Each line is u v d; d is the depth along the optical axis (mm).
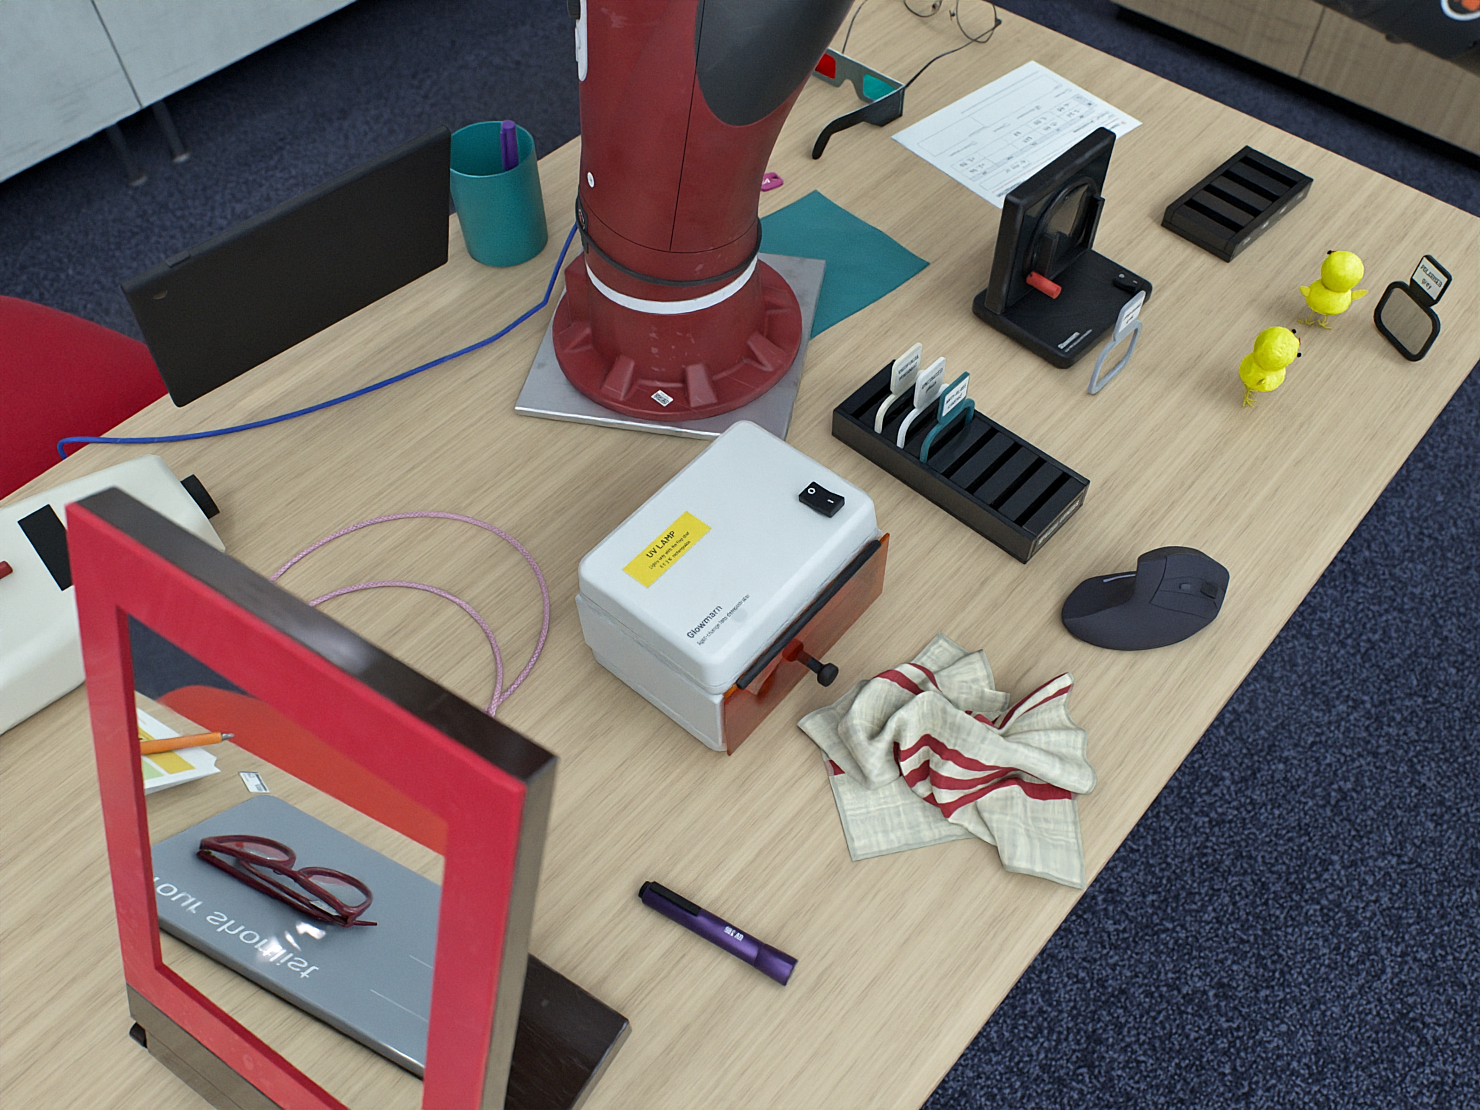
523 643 841
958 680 807
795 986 700
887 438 912
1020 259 966
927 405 900
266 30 2312
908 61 1265
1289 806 1537
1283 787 1553
